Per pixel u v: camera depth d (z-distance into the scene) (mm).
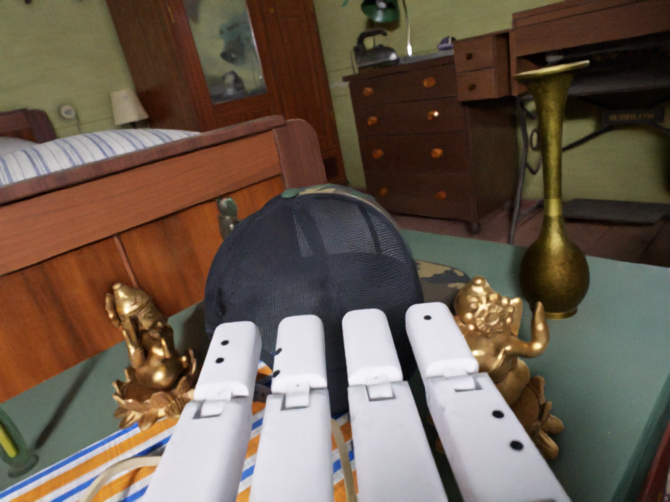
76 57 2146
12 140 1667
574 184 1788
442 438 97
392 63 1974
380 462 80
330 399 289
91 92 2214
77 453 306
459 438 85
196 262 617
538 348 239
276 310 284
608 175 1683
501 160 1806
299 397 104
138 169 536
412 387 305
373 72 1773
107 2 2169
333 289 290
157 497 77
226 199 445
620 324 324
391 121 1825
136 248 558
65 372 415
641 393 261
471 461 79
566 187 1816
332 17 2341
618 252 1428
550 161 309
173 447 89
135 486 268
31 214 467
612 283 376
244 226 307
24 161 580
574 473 223
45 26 2040
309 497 74
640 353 292
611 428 243
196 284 623
